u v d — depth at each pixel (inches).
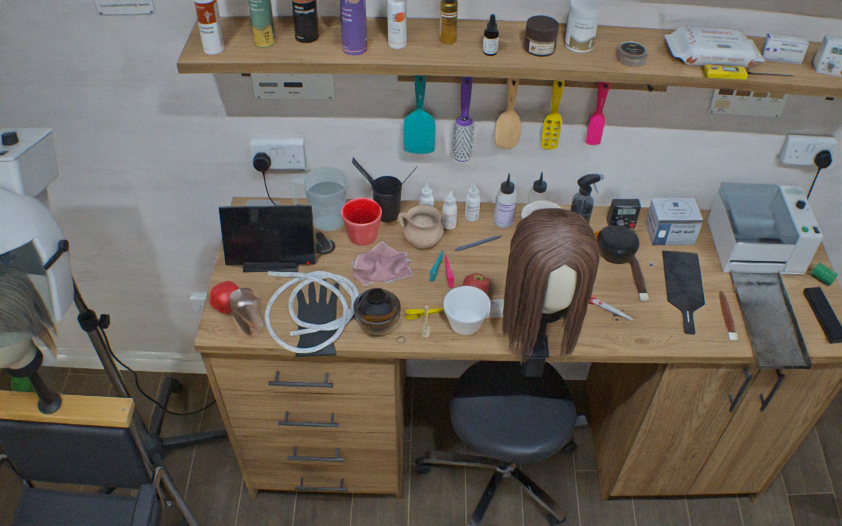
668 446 91.67
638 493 100.85
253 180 88.94
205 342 76.56
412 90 79.81
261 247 81.85
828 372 80.54
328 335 77.55
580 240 64.52
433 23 72.89
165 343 112.12
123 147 85.26
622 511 103.17
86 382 114.49
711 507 103.54
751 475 97.73
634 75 68.42
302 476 97.72
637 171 87.41
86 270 100.55
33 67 77.07
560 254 63.66
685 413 86.21
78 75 78.00
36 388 70.69
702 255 86.37
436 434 110.78
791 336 78.43
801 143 82.22
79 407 73.57
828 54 68.39
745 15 72.36
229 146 85.27
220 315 78.91
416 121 80.10
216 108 81.46
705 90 79.06
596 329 78.97
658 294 82.32
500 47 70.33
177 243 96.65
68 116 81.92
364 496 103.97
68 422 73.34
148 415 111.15
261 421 88.02
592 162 86.56
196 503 102.21
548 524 101.81
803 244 80.86
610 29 73.29
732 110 80.61
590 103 80.69
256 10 66.54
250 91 79.89
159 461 101.53
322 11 73.08
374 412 86.16
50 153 64.56
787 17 72.26
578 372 116.23
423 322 79.05
